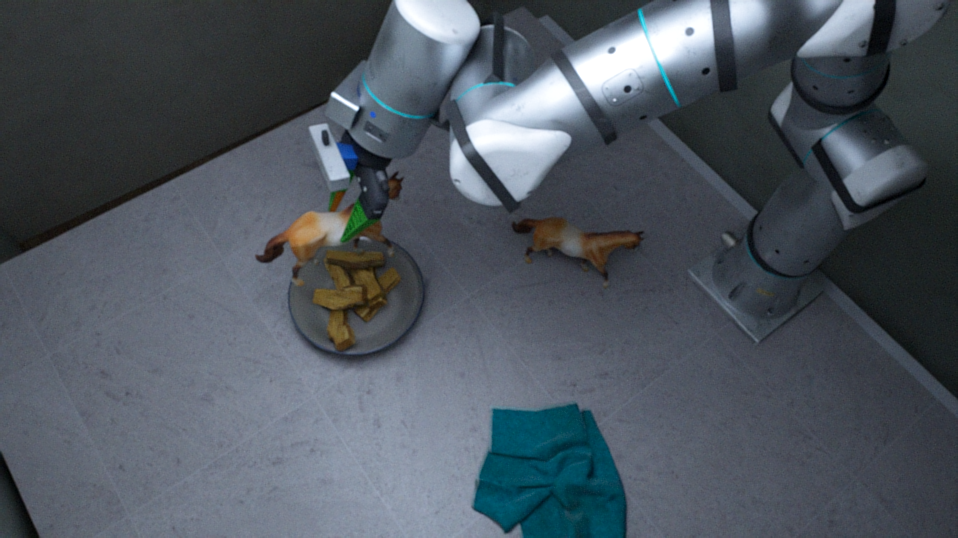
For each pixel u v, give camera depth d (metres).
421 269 1.304
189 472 1.110
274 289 1.268
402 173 1.404
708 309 1.298
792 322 1.295
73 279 1.256
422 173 1.407
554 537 1.086
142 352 1.199
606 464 1.142
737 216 1.400
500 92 0.751
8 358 1.181
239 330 1.227
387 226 1.344
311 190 1.373
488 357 1.229
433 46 0.753
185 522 1.075
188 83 2.187
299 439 1.144
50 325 1.212
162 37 2.015
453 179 0.748
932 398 1.239
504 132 0.711
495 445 1.144
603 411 1.195
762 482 1.153
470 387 1.202
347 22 2.389
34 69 1.861
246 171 1.386
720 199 1.417
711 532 1.111
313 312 1.233
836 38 0.630
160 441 1.130
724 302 1.286
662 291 1.310
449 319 1.259
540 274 1.313
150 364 1.190
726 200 1.417
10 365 1.175
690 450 1.171
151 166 2.348
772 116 1.034
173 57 2.086
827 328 1.293
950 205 1.473
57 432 1.128
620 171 1.436
